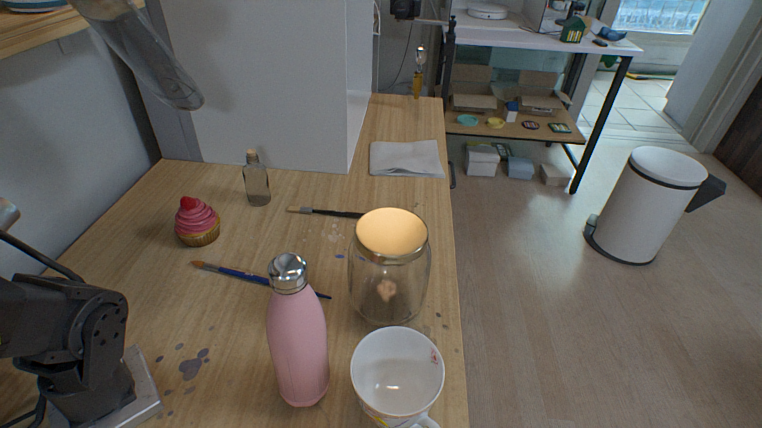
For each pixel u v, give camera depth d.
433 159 0.814
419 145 0.866
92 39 0.636
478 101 2.019
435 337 0.494
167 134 0.754
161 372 0.442
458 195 2.002
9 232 0.527
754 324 1.445
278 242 0.616
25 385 0.424
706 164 2.370
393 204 0.707
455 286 0.562
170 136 0.756
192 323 0.494
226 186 0.727
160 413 0.408
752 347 1.366
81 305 0.331
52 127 0.578
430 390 0.398
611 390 1.220
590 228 1.820
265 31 0.623
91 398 0.360
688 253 1.734
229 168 0.775
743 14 2.339
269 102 0.696
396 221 0.458
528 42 1.604
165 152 0.779
